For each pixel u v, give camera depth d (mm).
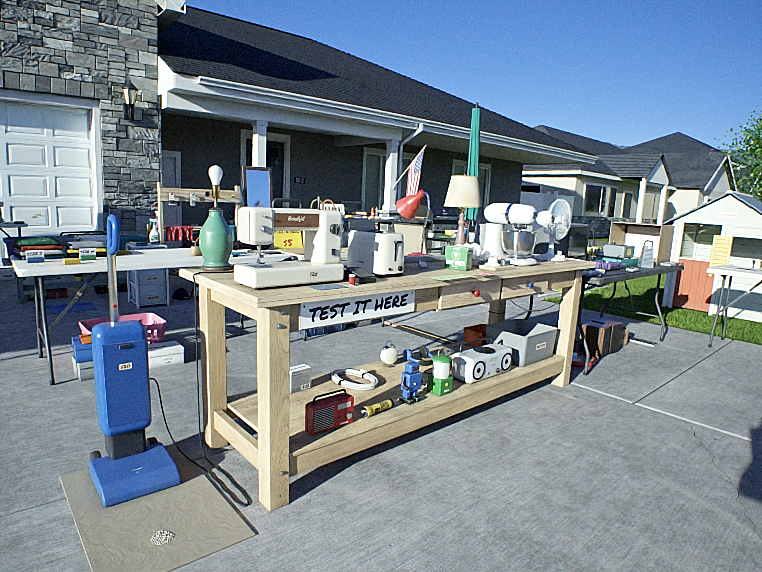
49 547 1557
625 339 4317
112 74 7171
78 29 6774
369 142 11156
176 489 1930
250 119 8399
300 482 2042
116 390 1888
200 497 1888
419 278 2141
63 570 1464
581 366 3688
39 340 3321
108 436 1945
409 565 1587
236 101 8037
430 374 2540
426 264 2469
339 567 1565
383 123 9816
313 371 3377
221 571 1517
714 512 1902
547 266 2794
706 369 3737
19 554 1511
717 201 5639
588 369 3650
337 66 12718
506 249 2794
